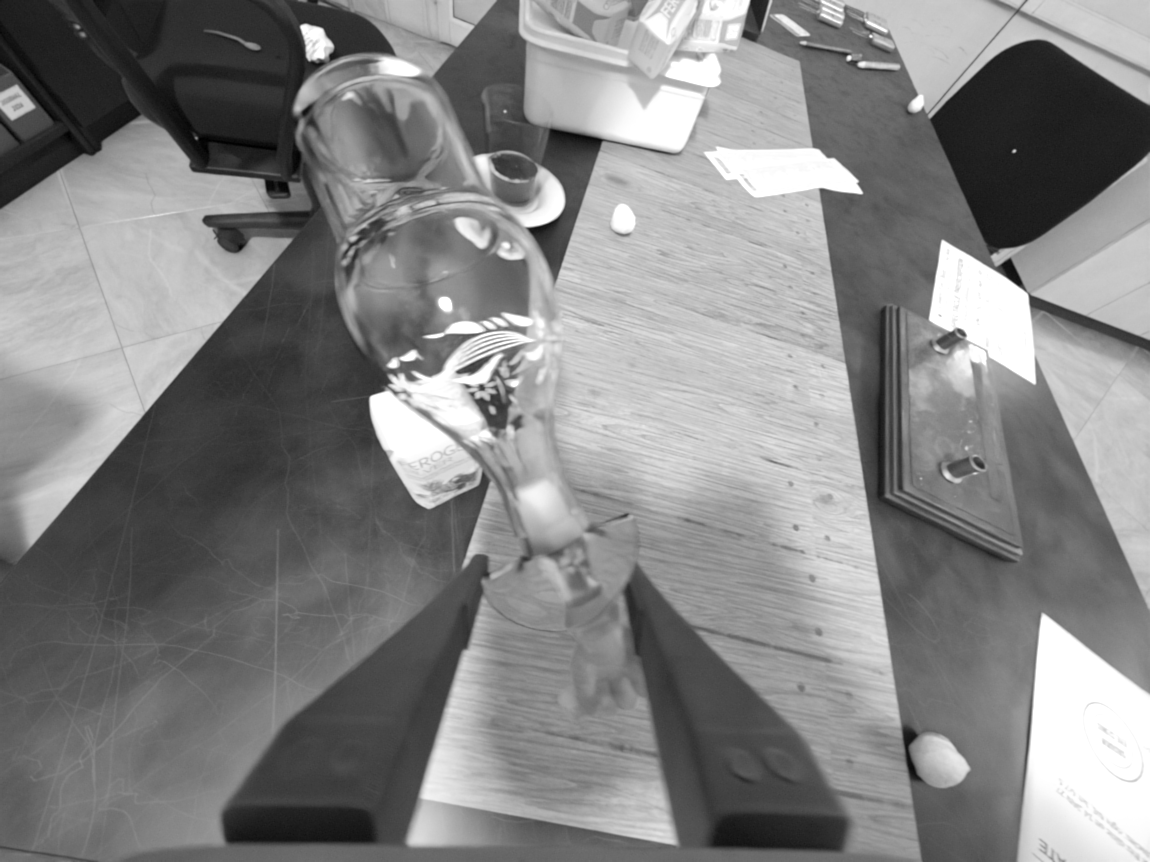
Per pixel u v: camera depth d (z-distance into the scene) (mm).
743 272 447
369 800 54
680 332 384
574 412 318
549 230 409
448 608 97
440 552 254
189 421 255
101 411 920
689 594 276
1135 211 1692
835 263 501
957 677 296
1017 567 355
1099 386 1928
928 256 562
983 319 521
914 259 550
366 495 259
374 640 227
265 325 294
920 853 242
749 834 56
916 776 260
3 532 789
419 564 249
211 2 844
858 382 414
